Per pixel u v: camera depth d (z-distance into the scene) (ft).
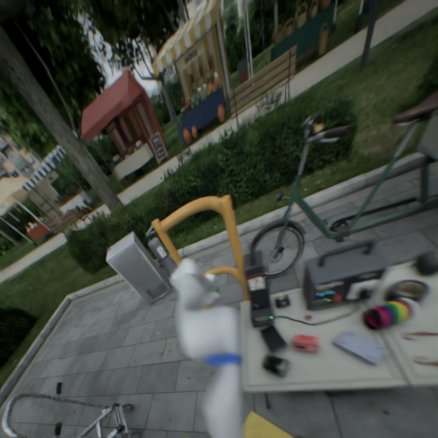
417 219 5.509
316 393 4.204
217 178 8.919
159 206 10.241
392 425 3.419
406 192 6.239
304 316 2.725
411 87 9.119
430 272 2.257
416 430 3.260
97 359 8.685
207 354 0.908
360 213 4.670
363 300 2.510
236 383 1.028
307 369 2.315
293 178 8.782
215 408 1.084
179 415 5.352
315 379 2.217
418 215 5.568
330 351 2.315
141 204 11.267
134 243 6.877
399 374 1.914
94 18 46.274
